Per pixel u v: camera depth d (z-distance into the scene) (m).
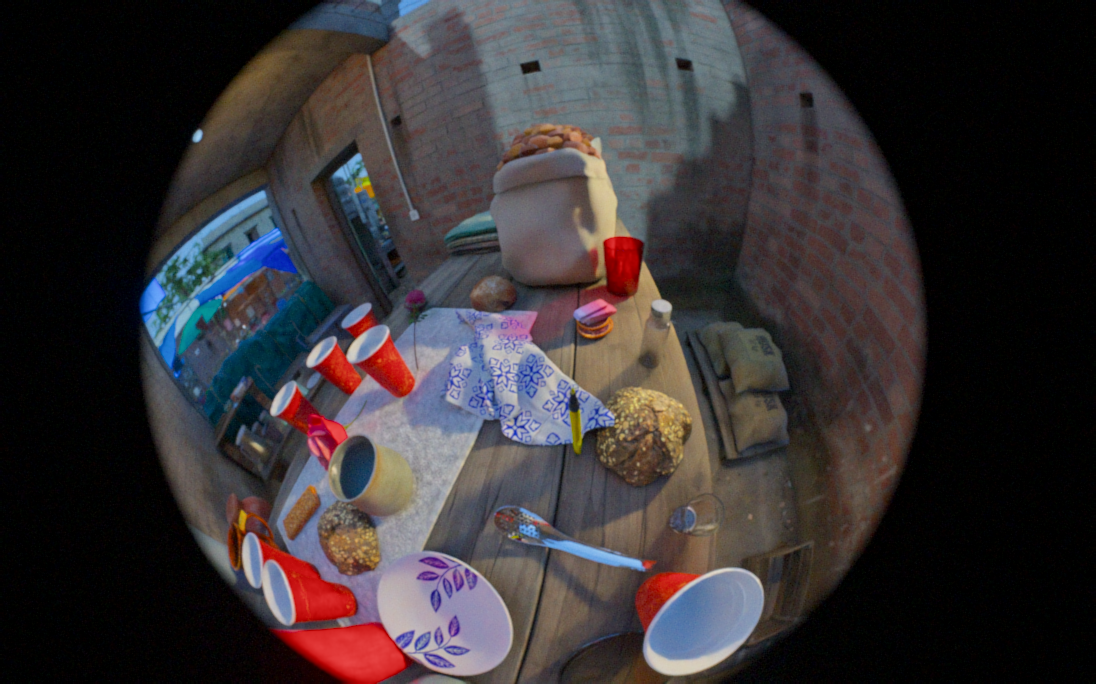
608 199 0.402
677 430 0.199
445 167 1.339
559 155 0.308
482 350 0.341
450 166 1.332
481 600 0.113
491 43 0.638
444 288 0.628
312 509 0.172
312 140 1.028
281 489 0.196
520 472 0.229
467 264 0.737
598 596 0.114
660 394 0.234
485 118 1.065
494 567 0.150
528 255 0.445
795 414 0.691
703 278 1.542
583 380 0.309
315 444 0.210
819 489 0.326
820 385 0.527
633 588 0.111
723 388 1.014
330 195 1.669
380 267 3.214
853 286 0.294
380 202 1.571
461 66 0.770
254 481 0.804
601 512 0.180
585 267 0.430
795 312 0.751
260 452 0.451
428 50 0.635
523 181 0.359
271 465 0.475
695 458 0.193
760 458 0.761
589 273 0.447
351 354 0.280
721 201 1.099
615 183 1.255
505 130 1.120
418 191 1.490
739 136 0.723
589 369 0.321
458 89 0.904
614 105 0.885
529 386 0.295
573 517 0.182
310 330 2.214
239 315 3.825
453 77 0.832
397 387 0.318
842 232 0.293
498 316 0.404
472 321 0.415
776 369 0.741
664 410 0.214
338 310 2.424
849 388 0.318
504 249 0.458
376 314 2.678
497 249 0.767
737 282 1.384
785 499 0.512
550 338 0.385
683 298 1.717
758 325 1.145
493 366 0.309
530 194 0.378
